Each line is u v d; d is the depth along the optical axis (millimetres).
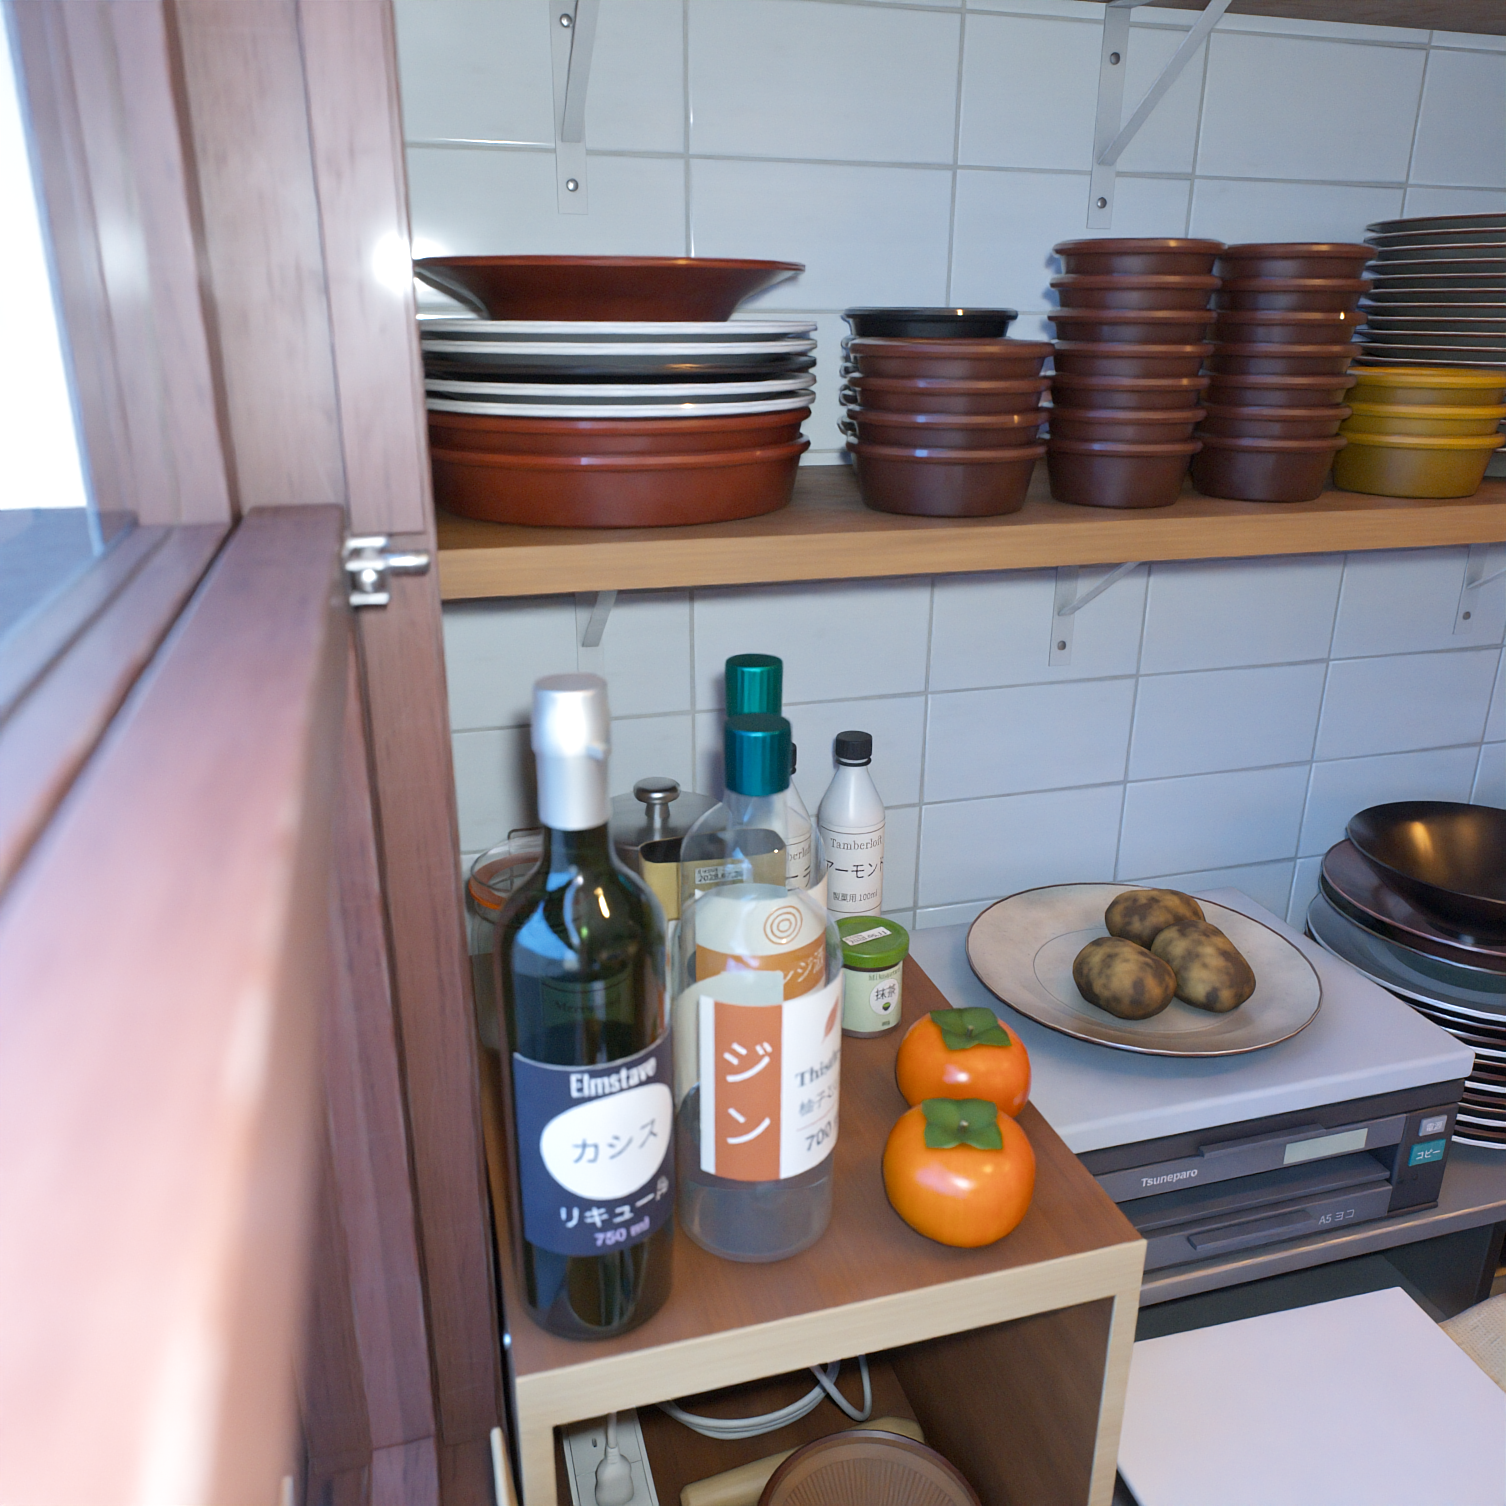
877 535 664
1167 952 950
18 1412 86
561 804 497
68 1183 108
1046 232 936
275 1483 117
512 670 928
